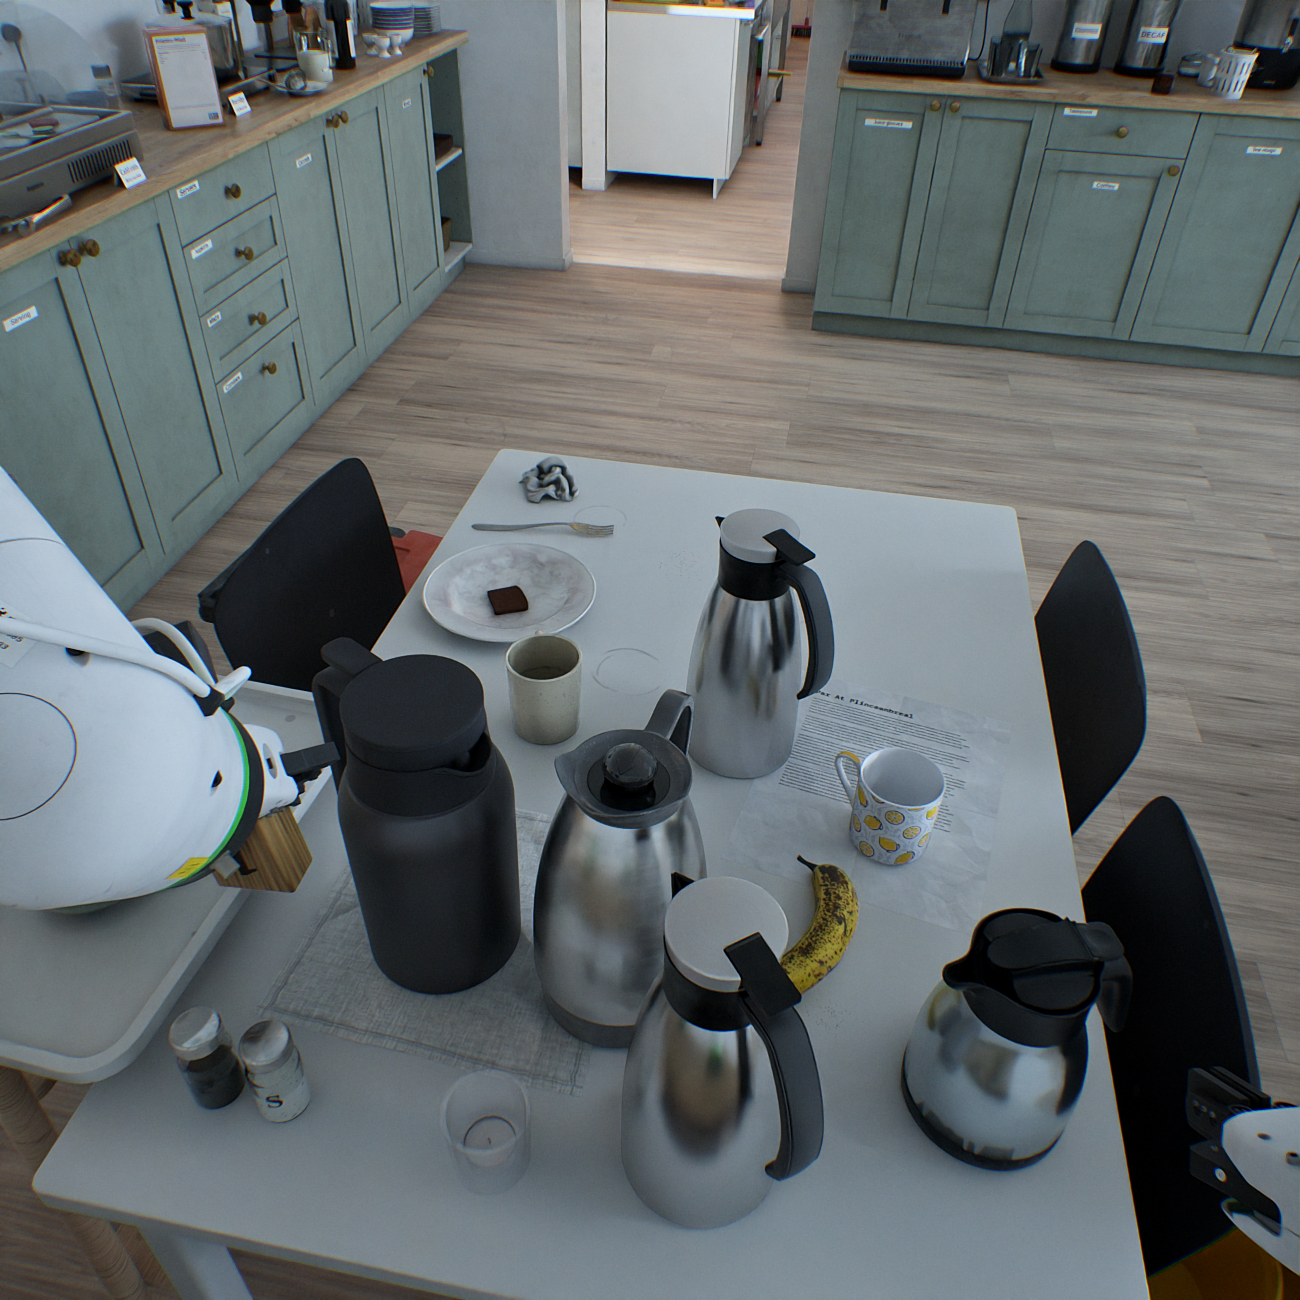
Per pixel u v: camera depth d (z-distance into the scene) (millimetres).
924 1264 740
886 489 3124
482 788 794
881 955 942
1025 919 757
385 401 3494
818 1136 621
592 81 5244
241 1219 750
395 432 3322
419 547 1892
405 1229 748
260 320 2791
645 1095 691
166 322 2455
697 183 5709
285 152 2853
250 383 2852
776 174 5903
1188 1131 850
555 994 835
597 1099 828
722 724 1068
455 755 756
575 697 1120
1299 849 2052
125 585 2425
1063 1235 758
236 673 451
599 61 5183
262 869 717
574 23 5120
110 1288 1078
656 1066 672
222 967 913
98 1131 797
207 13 2864
